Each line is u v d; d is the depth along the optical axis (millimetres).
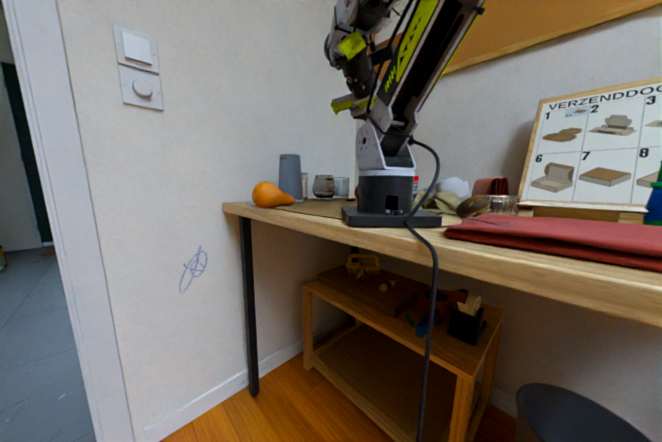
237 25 712
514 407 786
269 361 964
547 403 609
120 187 576
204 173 705
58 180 497
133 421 664
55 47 470
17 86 2499
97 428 609
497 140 745
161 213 642
